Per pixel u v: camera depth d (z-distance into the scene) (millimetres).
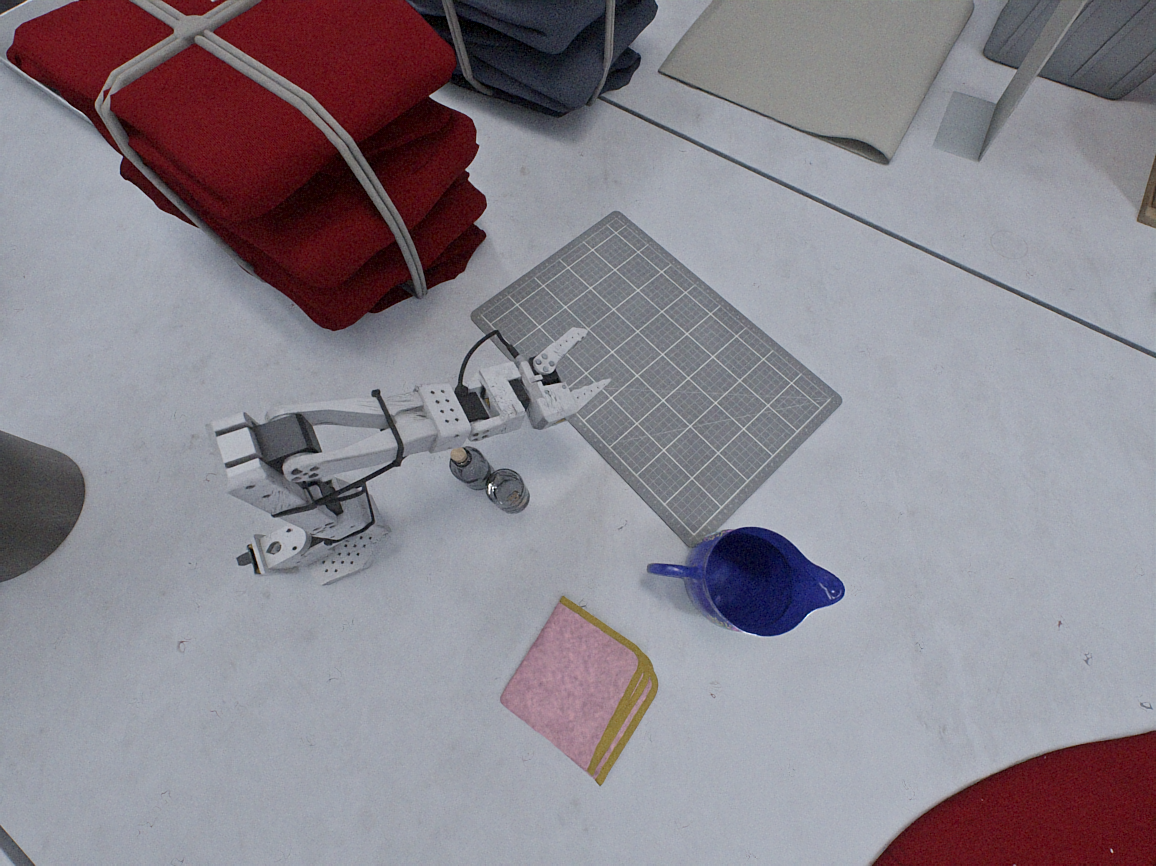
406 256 484
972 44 774
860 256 620
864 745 425
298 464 265
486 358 561
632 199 652
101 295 588
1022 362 565
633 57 719
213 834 398
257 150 349
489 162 674
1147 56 668
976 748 425
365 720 428
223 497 499
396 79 386
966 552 486
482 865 392
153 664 443
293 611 460
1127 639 458
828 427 534
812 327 581
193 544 482
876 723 431
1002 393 551
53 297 586
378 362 558
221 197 361
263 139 349
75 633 452
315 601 463
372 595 466
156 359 557
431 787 411
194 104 359
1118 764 415
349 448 288
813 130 693
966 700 438
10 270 599
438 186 469
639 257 612
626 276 601
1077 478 515
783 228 636
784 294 598
